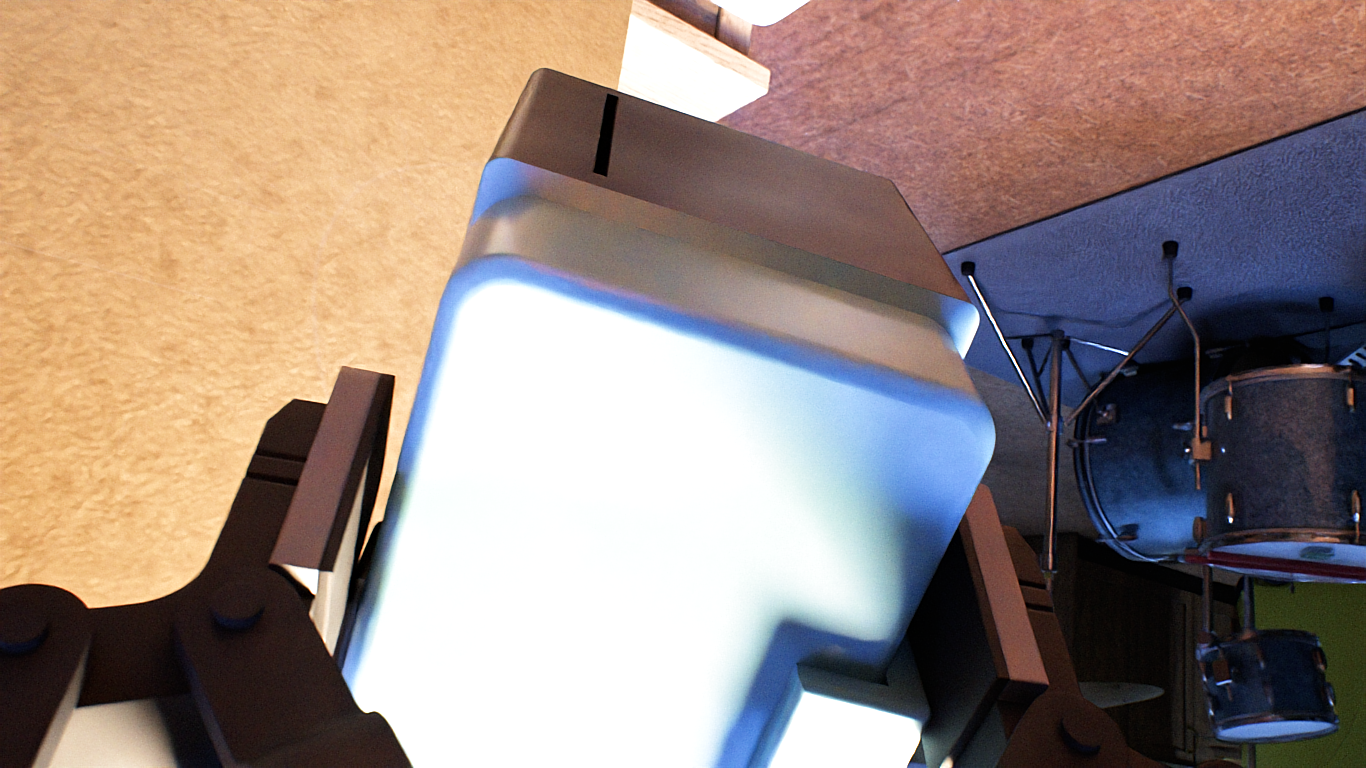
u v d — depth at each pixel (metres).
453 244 0.402
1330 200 2.148
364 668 0.152
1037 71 1.895
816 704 0.152
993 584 0.152
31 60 0.335
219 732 0.109
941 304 0.162
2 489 0.312
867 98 2.033
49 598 0.115
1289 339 2.742
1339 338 2.713
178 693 0.116
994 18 1.780
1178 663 5.270
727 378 0.137
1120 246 2.428
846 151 2.215
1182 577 5.514
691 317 0.135
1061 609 4.952
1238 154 2.040
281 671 0.115
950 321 0.162
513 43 0.431
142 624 0.121
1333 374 2.082
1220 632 5.500
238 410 0.351
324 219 0.377
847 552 0.148
